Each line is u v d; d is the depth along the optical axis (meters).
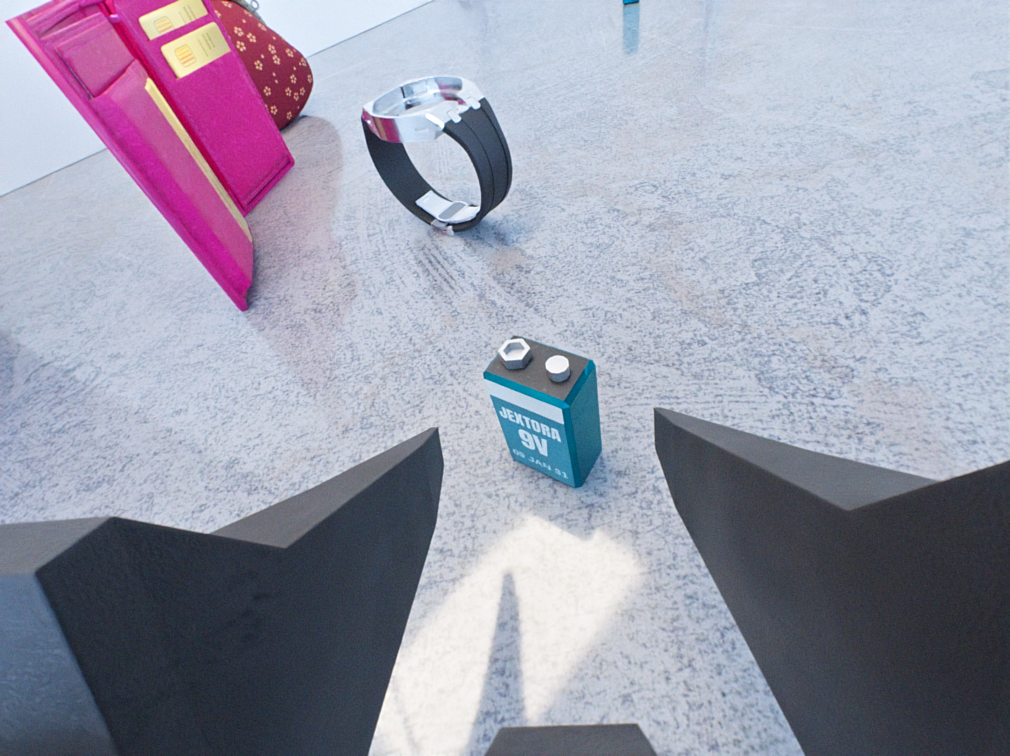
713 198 0.230
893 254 0.182
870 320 0.164
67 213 0.405
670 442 0.093
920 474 0.128
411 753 0.110
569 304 0.201
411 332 0.209
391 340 0.209
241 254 0.251
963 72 0.261
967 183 0.201
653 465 0.145
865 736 0.051
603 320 0.190
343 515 0.066
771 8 0.390
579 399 0.117
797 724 0.063
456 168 0.310
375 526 0.074
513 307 0.207
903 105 0.251
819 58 0.310
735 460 0.069
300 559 0.057
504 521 0.143
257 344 0.227
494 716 0.111
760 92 0.295
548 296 0.207
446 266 0.238
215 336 0.238
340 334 0.219
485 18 0.566
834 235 0.196
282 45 0.414
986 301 0.160
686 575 0.123
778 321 0.172
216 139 0.299
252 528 0.061
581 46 0.424
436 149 0.337
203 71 0.290
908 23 0.318
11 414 0.229
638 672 0.111
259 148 0.334
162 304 0.270
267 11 0.569
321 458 0.173
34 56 0.161
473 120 0.206
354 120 0.415
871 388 0.147
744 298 0.183
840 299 0.173
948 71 0.265
